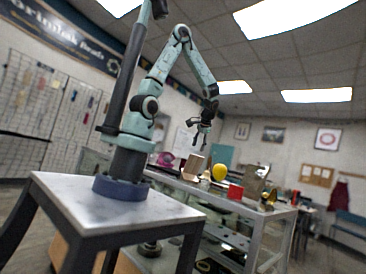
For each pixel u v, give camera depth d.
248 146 6.450
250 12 2.444
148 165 1.186
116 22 3.369
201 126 0.796
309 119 5.459
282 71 3.535
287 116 5.812
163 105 5.050
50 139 3.319
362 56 2.860
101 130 0.625
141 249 1.012
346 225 4.560
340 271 3.149
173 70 4.714
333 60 2.956
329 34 2.544
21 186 3.038
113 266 0.840
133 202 0.553
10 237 0.582
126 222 0.400
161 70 0.638
